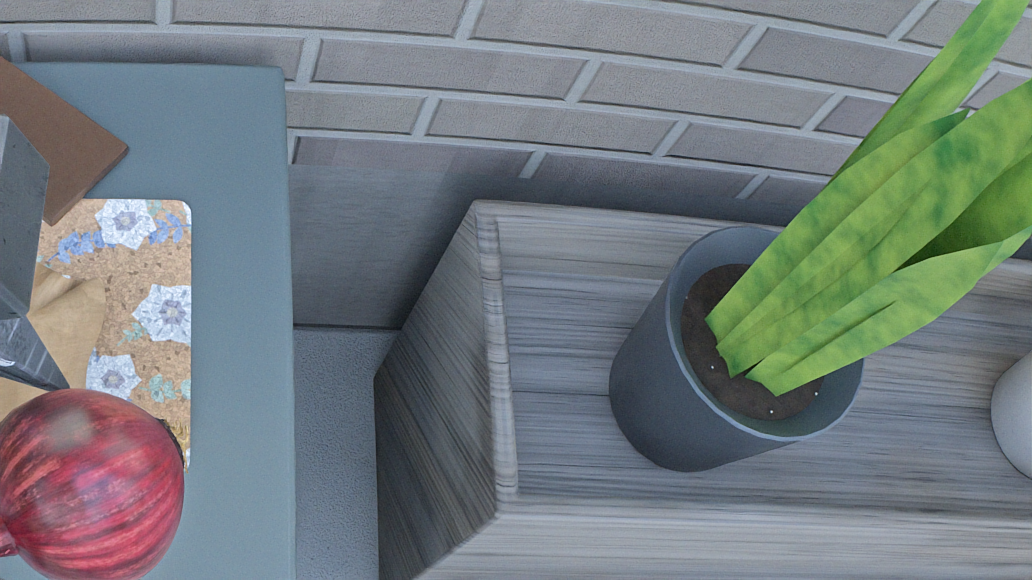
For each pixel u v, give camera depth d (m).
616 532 0.850
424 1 0.720
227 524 0.708
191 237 0.745
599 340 0.934
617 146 0.878
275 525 0.707
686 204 0.960
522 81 0.802
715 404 0.756
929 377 0.925
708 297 0.792
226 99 0.765
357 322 1.280
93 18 0.757
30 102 0.752
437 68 0.796
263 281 0.738
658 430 0.852
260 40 0.777
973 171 0.473
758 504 0.816
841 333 0.669
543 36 0.745
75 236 0.742
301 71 0.812
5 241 0.246
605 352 0.932
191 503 0.711
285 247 0.744
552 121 0.852
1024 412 0.859
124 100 0.766
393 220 1.037
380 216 1.031
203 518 0.709
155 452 0.409
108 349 0.726
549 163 0.915
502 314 0.846
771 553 0.910
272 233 0.745
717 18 0.699
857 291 0.604
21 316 0.255
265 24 0.758
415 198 0.993
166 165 0.756
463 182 0.959
